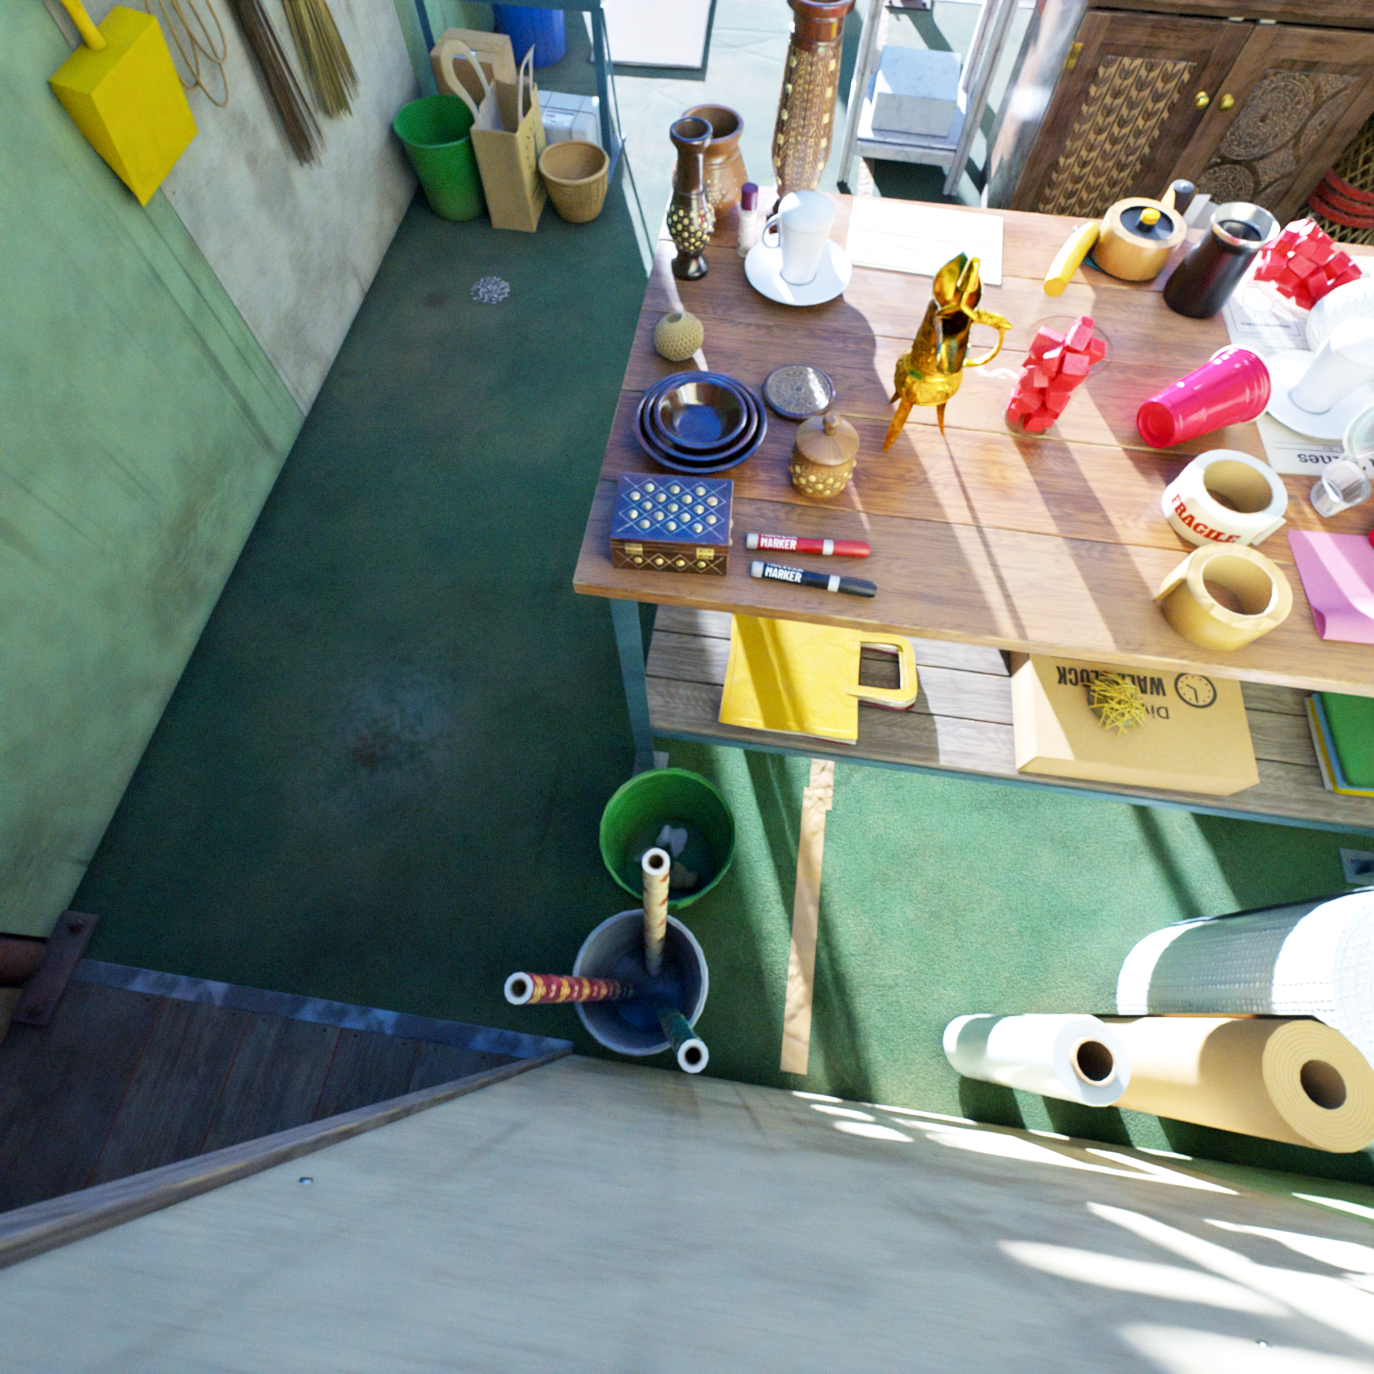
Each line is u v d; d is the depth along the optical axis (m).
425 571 1.769
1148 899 1.453
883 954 1.407
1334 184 2.003
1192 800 1.247
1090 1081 0.922
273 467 1.864
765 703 1.297
